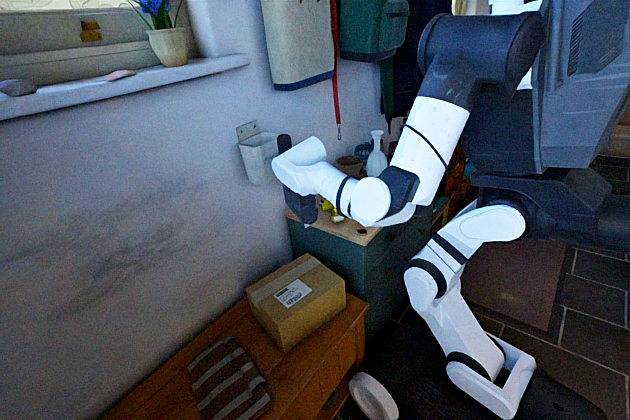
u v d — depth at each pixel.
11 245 0.659
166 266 0.943
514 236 0.726
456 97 0.494
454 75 0.489
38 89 0.652
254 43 0.984
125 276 0.855
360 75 1.474
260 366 0.959
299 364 0.952
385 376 1.149
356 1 1.141
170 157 0.868
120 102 0.742
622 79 0.499
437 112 0.503
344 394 1.274
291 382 0.908
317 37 1.034
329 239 1.186
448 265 0.943
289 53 0.962
